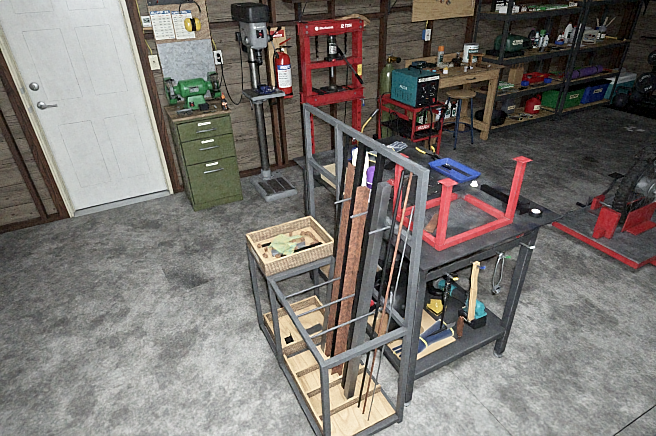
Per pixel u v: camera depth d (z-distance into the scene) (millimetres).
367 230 1624
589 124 5334
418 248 1417
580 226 3004
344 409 1946
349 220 1748
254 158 4371
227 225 3508
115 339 2447
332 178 1878
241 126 4146
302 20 3945
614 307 2531
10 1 2963
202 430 1941
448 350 2025
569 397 2022
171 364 2276
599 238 2867
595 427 1888
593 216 3114
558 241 3144
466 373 2160
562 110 5486
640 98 5901
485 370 2172
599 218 2876
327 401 1586
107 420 2001
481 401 2020
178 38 3447
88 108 3486
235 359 2290
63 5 3107
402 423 1936
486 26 4971
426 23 4522
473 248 1587
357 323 1780
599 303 2565
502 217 1737
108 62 3399
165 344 2401
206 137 3455
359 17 3700
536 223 1723
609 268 2850
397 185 1704
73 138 3534
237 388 2130
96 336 2473
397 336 1602
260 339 2408
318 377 2103
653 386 2058
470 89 5109
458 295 2188
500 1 4602
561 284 2727
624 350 2252
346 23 3682
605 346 2279
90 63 3346
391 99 4197
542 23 5262
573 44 4997
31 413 2048
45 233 3498
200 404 2058
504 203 1875
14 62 3115
